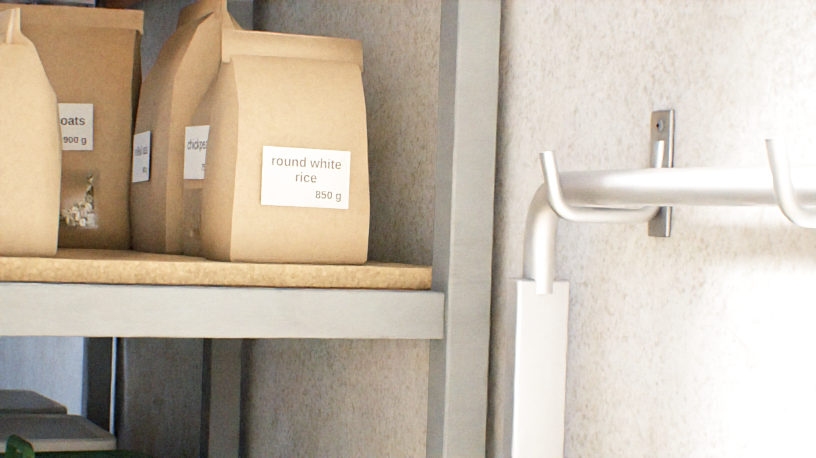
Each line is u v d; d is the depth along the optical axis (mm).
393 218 1492
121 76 1601
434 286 1286
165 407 2189
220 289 1198
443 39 1284
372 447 1521
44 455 1722
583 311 1168
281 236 1266
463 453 1267
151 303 1178
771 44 972
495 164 1274
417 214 1442
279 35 1299
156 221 1479
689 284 1045
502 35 1300
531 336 1121
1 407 2137
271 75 1279
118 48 1613
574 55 1191
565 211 1044
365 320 1241
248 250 1257
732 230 1003
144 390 2293
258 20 1873
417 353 1433
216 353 1836
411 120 1461
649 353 1086
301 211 1270
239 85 1266
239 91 1264
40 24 1622
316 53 1310
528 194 1251
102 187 1589
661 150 1070
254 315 1207
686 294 1047
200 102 1438
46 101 1207
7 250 1191
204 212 1295
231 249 1254
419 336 1258
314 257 1278
